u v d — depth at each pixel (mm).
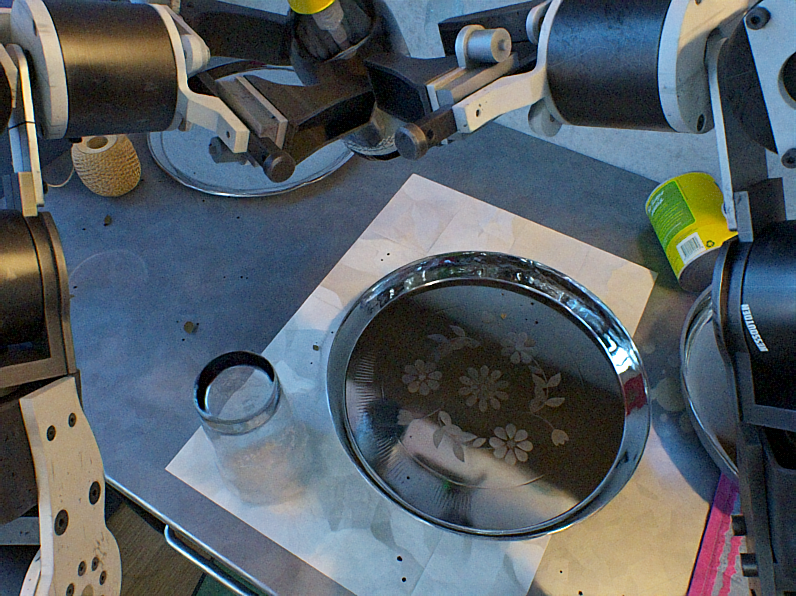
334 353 525
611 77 206
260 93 259
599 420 517
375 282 568
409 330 569
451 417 516
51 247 228
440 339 564
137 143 729
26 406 217
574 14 213
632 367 529
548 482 483
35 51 226
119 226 646
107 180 643
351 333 553
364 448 498
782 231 196
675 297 601
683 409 526
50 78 220
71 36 223
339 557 446
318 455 494
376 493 476
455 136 229
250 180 691
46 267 227
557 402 526
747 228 201
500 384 536
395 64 264
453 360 550
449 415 517
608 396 531
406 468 488
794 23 159
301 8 286
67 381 239
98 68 230
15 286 219
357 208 668
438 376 540
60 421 233
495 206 674
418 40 744
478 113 219
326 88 282
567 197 685
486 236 645
